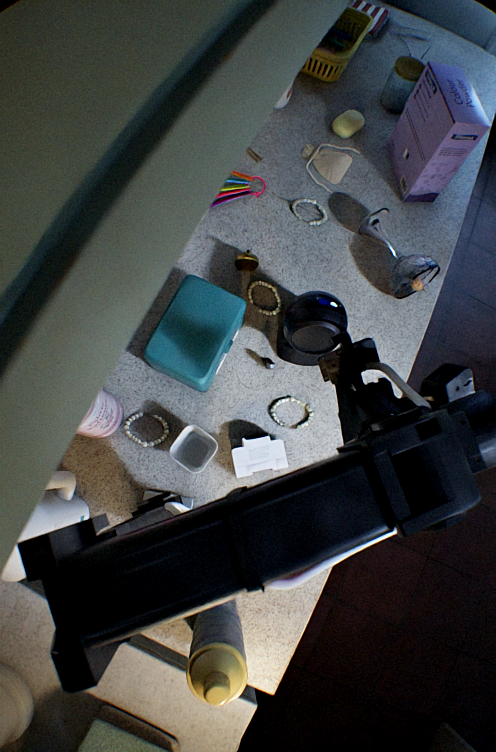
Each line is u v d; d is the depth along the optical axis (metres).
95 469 0.651
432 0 1.236
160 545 0.205
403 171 0.784
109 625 0.194
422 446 0.224
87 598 0.196
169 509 0.440
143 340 0.704
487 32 1.246
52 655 0.189
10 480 0.108
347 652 1.426
